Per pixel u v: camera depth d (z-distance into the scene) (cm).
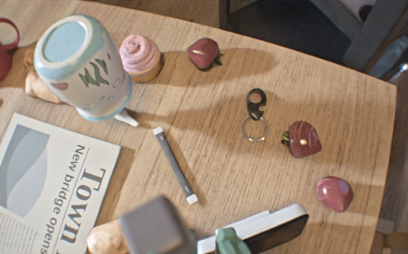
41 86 40.9
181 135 40.8
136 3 146.8
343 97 41.3
